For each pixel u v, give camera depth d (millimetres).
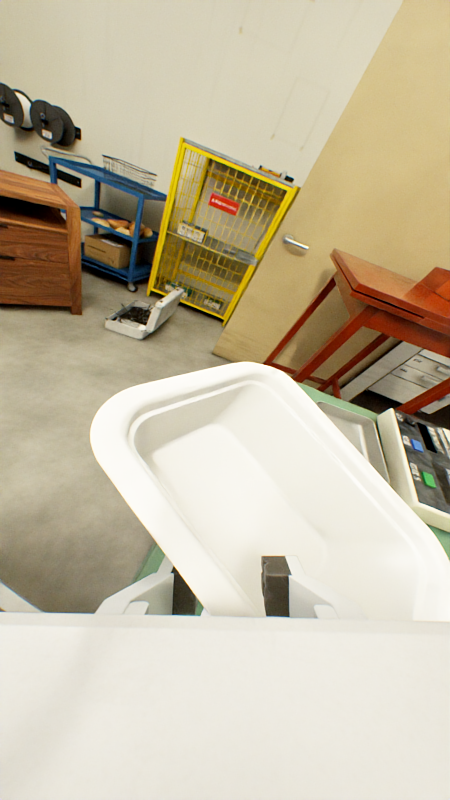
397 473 409
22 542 829
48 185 1472
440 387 899
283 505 201
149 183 1962
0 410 1134
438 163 1007
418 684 51
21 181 1359
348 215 1194
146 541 939
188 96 1731
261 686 50
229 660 55
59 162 1743
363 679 52
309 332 1652
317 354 870
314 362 892
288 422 192
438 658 56
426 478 388
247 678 52
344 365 1630
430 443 470
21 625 64
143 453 165
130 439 114
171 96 1751
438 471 415
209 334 2230
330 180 1129
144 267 2487
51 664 54
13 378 1278
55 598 759
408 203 1109
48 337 1574
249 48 1527
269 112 1687
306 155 1784
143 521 90
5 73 1889
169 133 1888
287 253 1375
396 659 56
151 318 1693
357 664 55
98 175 1919
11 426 1097
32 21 1675
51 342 1550
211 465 189
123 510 991
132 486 95
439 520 361
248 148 1835
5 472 962
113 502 1001
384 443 479
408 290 852
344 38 1421
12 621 65
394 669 54
